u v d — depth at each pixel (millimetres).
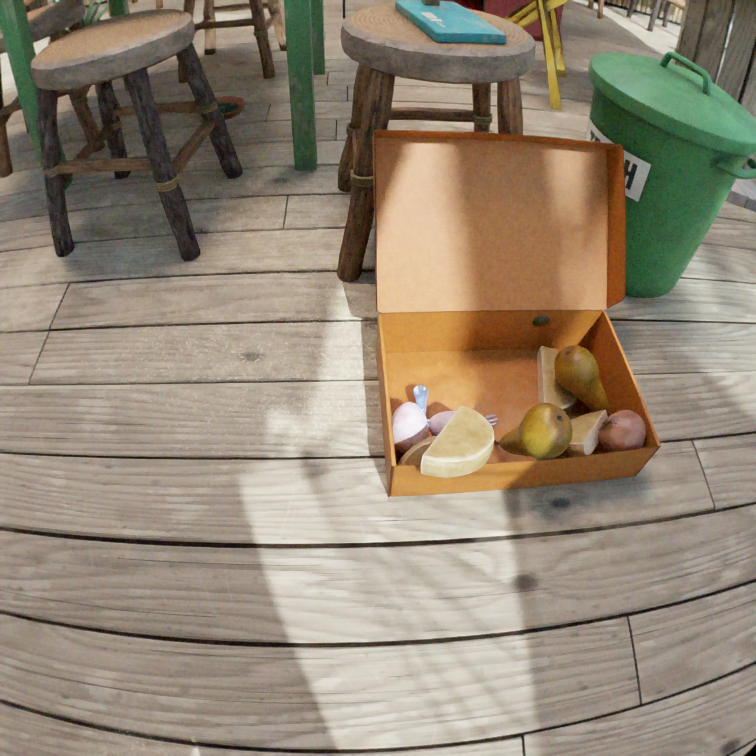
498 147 809
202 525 729
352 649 628
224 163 1244
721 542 708
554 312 878
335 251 1108
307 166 1300
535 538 727
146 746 524
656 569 689
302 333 960
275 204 1213
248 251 1105
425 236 835
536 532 735
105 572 673
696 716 535
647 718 547
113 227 1163
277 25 1821
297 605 663
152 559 692
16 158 1435
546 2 1377
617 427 728
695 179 784
